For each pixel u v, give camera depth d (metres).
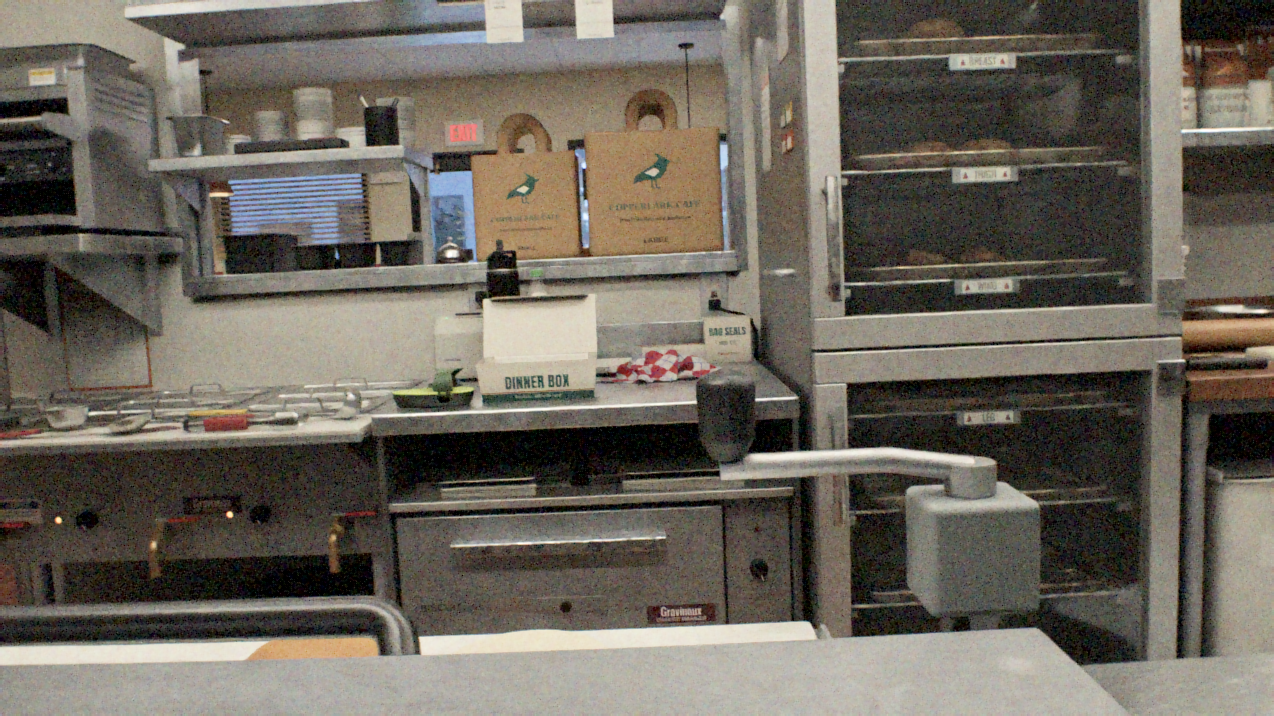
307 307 2.599
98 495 2.008
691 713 0.240
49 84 2.188
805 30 1.712
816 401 1.774
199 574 2.671
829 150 1.731
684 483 1.910
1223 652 1.913
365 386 2.482
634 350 2.563
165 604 0.359
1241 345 2.202
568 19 2.500
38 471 2.004
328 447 1.995
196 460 1.999
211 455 1.998
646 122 8.167
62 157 2.197
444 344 2.308
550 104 8.157
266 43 2.532
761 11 2.246
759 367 2.327
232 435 1.817
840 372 1.768
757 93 2.394
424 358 2.610
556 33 2.595
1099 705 0.231
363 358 2.611
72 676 0.275
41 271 2.556
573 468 2.148
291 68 7.461
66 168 2.199
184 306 2.601
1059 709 0.231
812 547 1.867
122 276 2.436
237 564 2.667
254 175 2.576
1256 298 2.540
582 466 2.165
